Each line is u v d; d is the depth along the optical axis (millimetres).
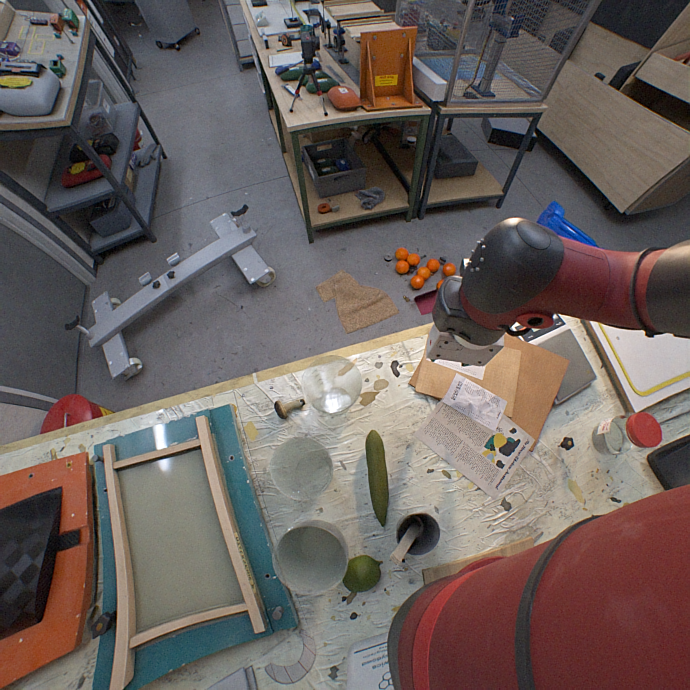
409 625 157
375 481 538
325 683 423
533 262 263
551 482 553
